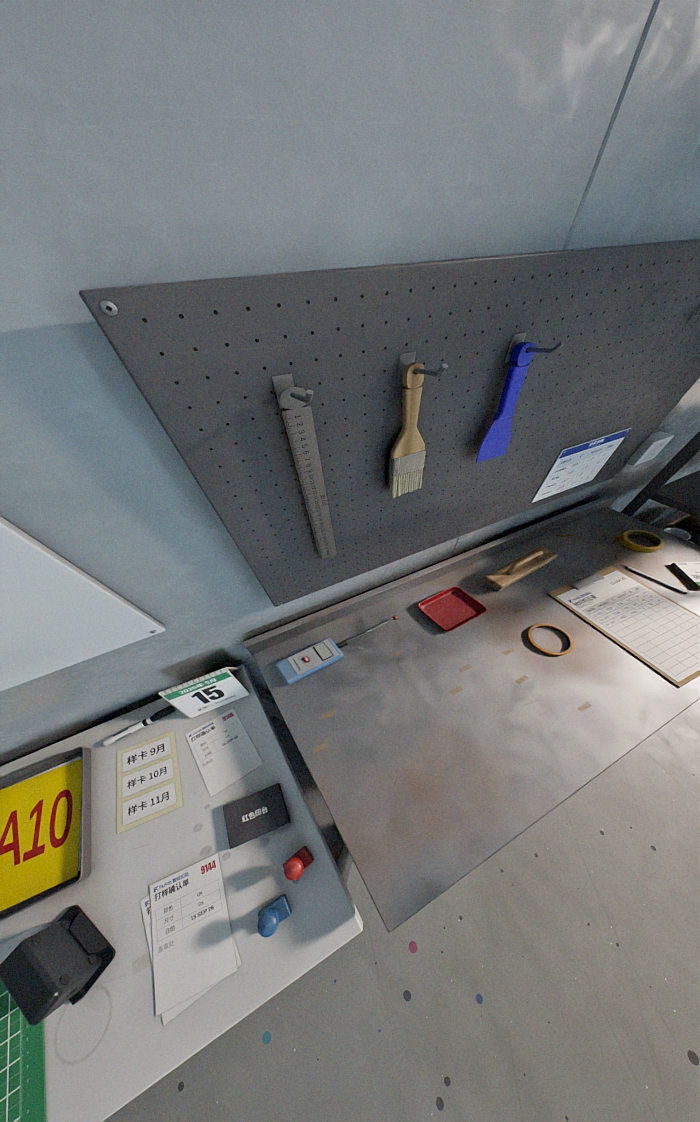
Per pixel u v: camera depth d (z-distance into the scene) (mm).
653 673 657
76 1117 379
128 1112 746
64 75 172
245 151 217
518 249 346
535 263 332
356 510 512
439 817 508
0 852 553
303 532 496
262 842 550
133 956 466
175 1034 416
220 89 196
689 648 687
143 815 584
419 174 265
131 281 240
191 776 627
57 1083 396
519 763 555
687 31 271
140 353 248
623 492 1160
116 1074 398
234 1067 781
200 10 175
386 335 321
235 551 509
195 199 224
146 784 619
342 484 454
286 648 744
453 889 979
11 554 341
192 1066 785
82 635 480
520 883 981
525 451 599
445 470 535
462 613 786
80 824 576
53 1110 383
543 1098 732
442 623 768
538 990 839
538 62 246
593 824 1071
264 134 215
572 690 640
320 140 228
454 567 878
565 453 667
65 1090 392
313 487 408
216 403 300
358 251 286
